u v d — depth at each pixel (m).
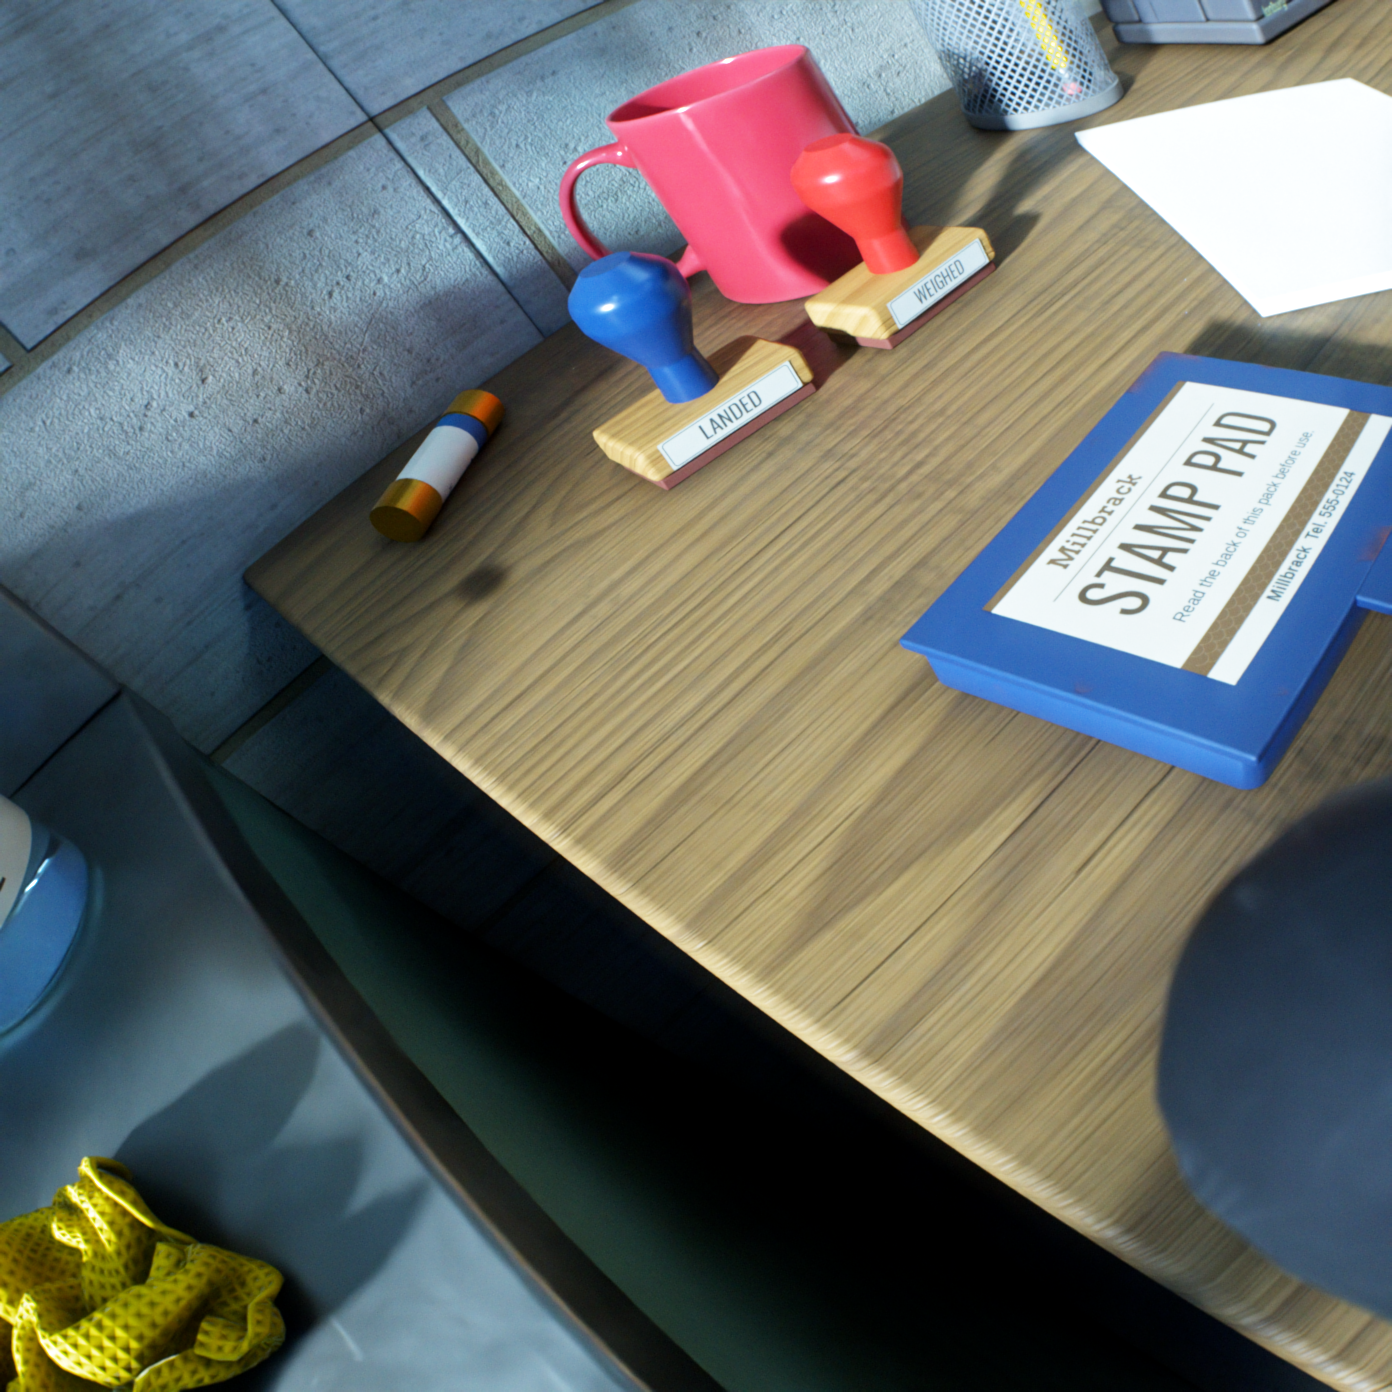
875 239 0.320
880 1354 0.267
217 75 0.335
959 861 0.195
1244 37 0.414
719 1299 0.234
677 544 0.305
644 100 0.375
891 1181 0.921
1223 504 0.202
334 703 0.491
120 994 0.274
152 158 0.339
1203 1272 0.122
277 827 0.438
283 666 0.468
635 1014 0.710
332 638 0.355
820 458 0.305
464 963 0.480
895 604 0.251
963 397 0.297
